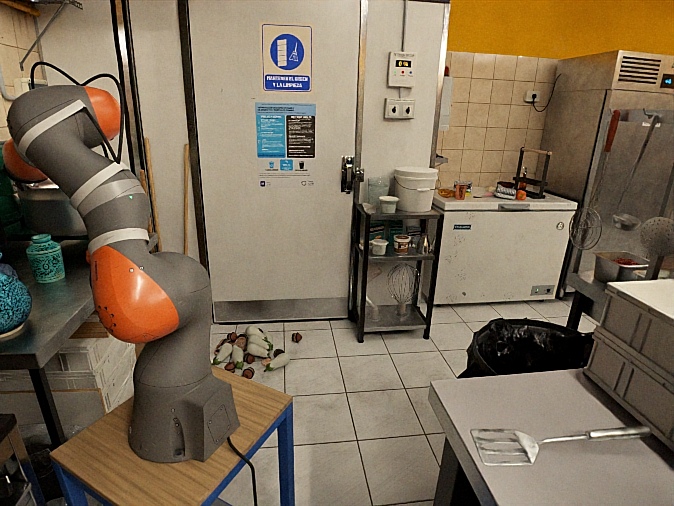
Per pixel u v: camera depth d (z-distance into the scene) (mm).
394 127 2487
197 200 2478
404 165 2579
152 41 2154
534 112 3353
